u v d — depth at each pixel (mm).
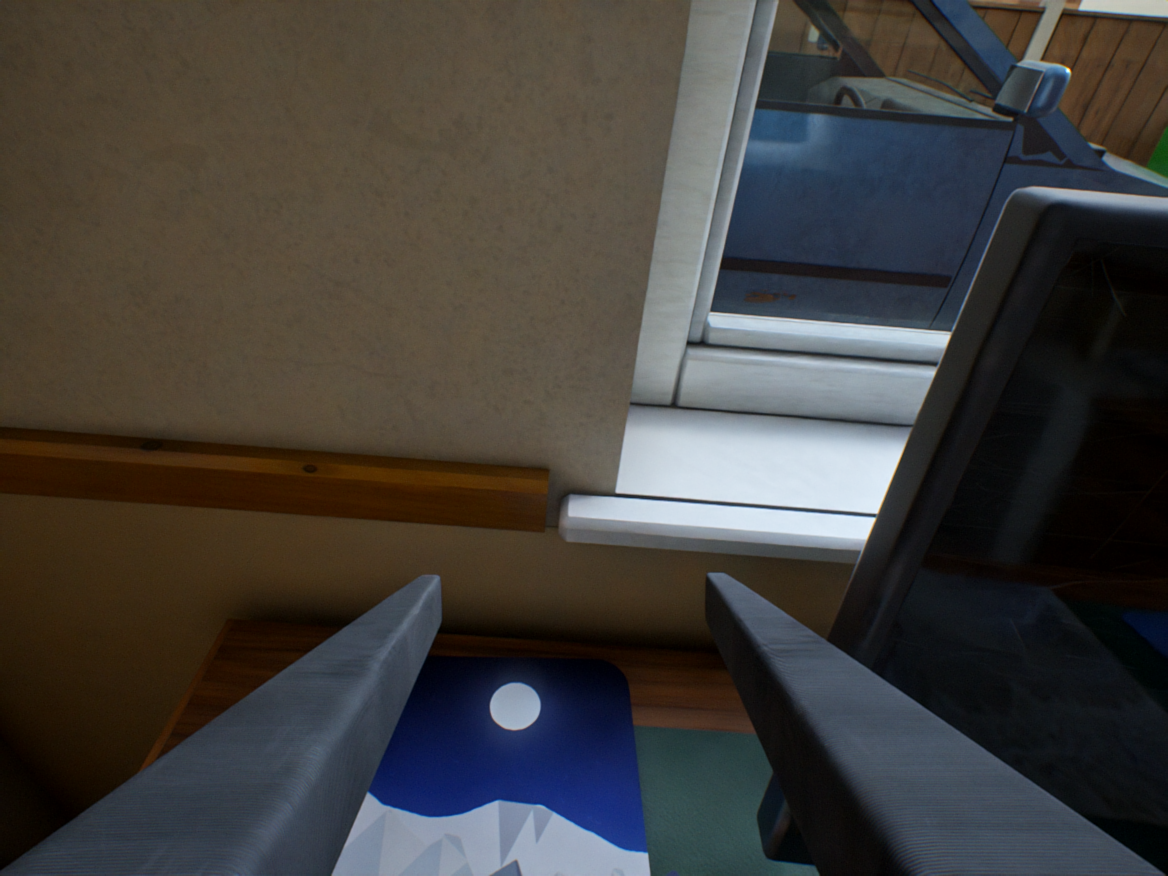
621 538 452
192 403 437
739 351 556
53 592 551
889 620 248
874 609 248
